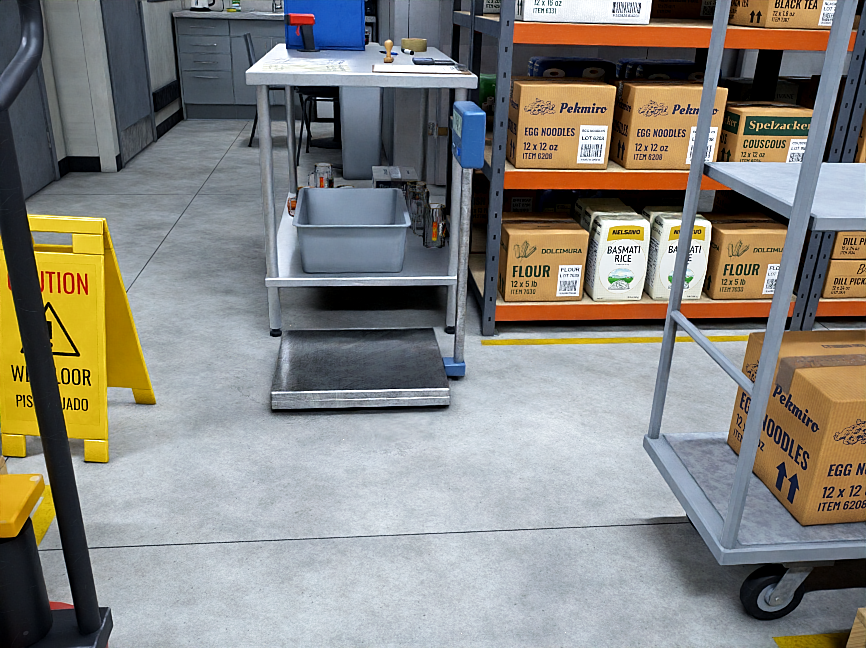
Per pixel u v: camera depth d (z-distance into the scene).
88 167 5.050
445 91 4.711
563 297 2.828
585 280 2.942
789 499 1.510
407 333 2.635
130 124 5.415
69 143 4.983
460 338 2.450
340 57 2.957
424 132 3.737
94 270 1.933
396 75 2.439
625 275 2.815
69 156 5.011
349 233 2.684
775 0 2.487
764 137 2.664
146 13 5.889
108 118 4.947
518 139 2.584
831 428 1.390
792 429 1.491
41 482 1.181
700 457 1.689
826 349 1.562
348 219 3.189
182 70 6.866
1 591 1.147
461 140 2.122
